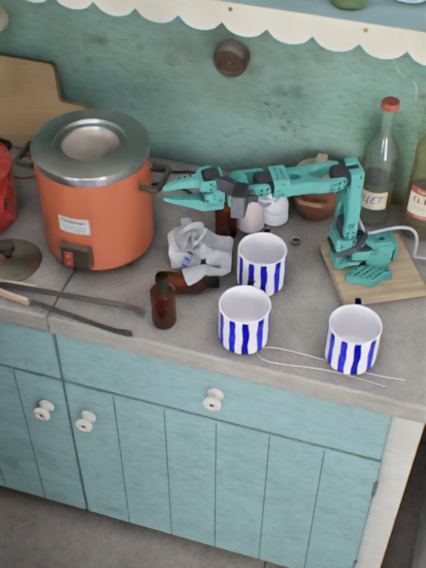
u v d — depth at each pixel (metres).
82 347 1.607
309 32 1.355
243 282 1.579
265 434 1.627
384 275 1.592
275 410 1.566
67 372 1.679
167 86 1.765
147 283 1.616
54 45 1.777
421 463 2.276
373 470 1.605
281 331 1.534
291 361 1.485
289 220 1.748
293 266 1.653
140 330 1.532
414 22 1.319
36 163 1.483
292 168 1.446
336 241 1.537
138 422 1.728
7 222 1.706
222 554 2.087
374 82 1.619
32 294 1.592
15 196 1.718
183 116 1.806
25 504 2.177
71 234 1.551
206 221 1.743
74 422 1.801
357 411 1.498
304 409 1.538
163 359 1.535
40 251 1.671
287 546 1.898
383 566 2.069
